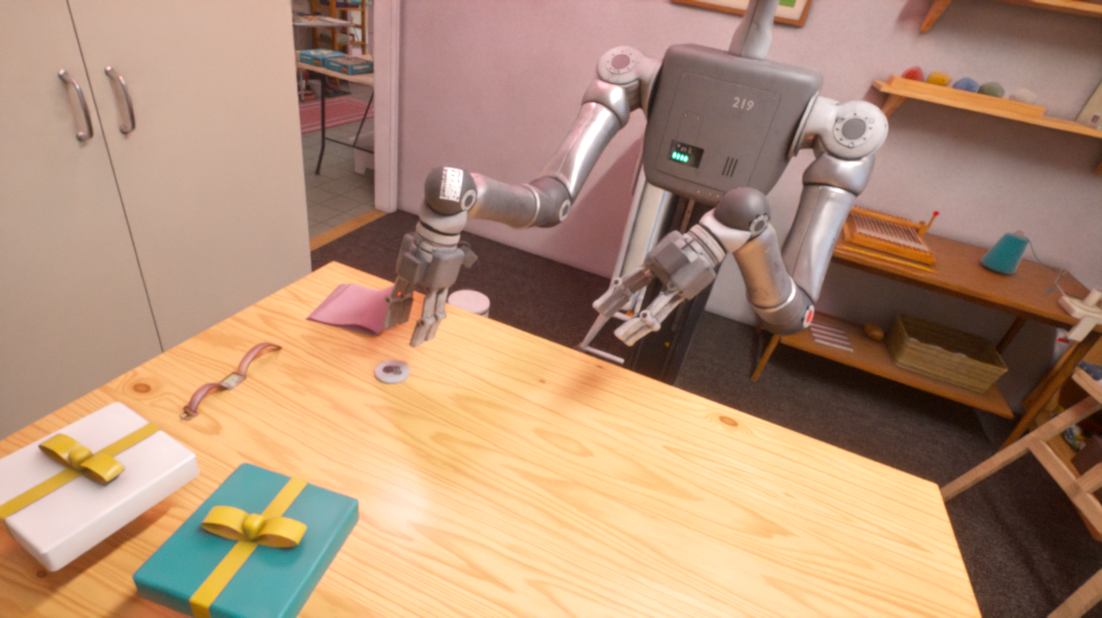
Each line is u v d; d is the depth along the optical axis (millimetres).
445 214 751
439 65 2955
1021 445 1798
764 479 812
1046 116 2078
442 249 767
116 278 1352
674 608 617
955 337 2459
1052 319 1985
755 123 974
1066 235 2254
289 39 1597
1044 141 2145
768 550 705
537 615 586
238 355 855
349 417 783
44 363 1260
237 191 1604
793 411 2365
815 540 731
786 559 698
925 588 695
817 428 2292
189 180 1448
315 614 550
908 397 2606
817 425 2309
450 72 2949
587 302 2878
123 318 1404
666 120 1054
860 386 2619
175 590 455
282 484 558
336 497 555
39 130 1103
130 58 1216
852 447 2224
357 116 5144
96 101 1181
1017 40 2043
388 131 3151
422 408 822
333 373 855
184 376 798
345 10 6076
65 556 482
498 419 828
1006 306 2021
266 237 1769
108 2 1141
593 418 865
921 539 763
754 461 841
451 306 1074
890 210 2455
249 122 1563
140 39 1222
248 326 919
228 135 1513
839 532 750
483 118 2998
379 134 3183
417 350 939
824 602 655
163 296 1490
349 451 731
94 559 560
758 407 2349
